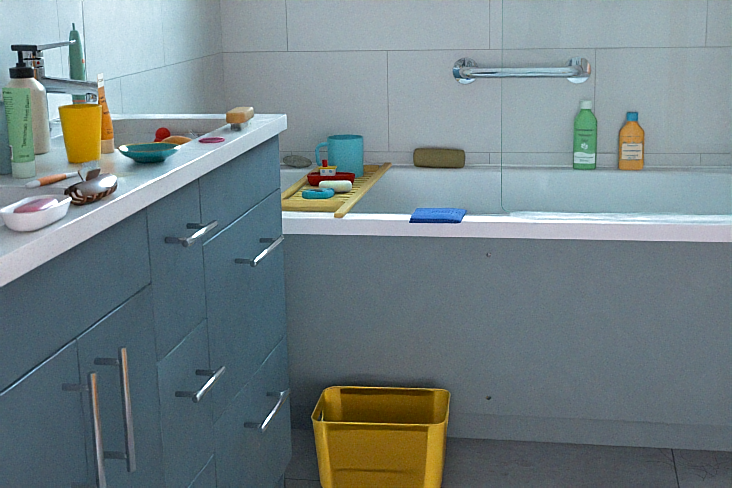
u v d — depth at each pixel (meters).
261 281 2.200
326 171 3.085
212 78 3.325
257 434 2.194
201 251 1.844
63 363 1.353
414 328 2.732
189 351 1.796
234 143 1.955
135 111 2.752
